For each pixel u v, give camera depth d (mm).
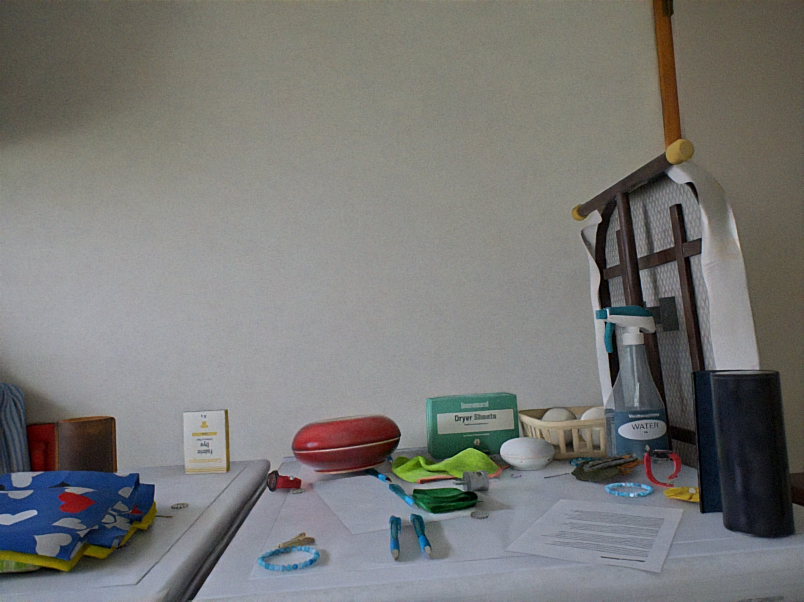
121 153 1339
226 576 577
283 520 757
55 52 1344
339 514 768
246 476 1020
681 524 658
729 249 882
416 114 1404
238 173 1358
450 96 1414
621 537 624
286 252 1354
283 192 1364
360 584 542
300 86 1386
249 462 1151
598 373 1394
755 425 610
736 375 620
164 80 1360
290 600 514
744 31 1453
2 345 1287
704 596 529
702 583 532
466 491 759
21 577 583
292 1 1399
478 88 1422
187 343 1320
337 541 662
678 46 1435
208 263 1337
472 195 1401
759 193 1424
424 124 1404
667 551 580
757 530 605
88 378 1297
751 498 610
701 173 940
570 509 735
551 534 646
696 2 1448
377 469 1045
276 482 908
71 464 989
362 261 1367
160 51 1364
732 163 1424
